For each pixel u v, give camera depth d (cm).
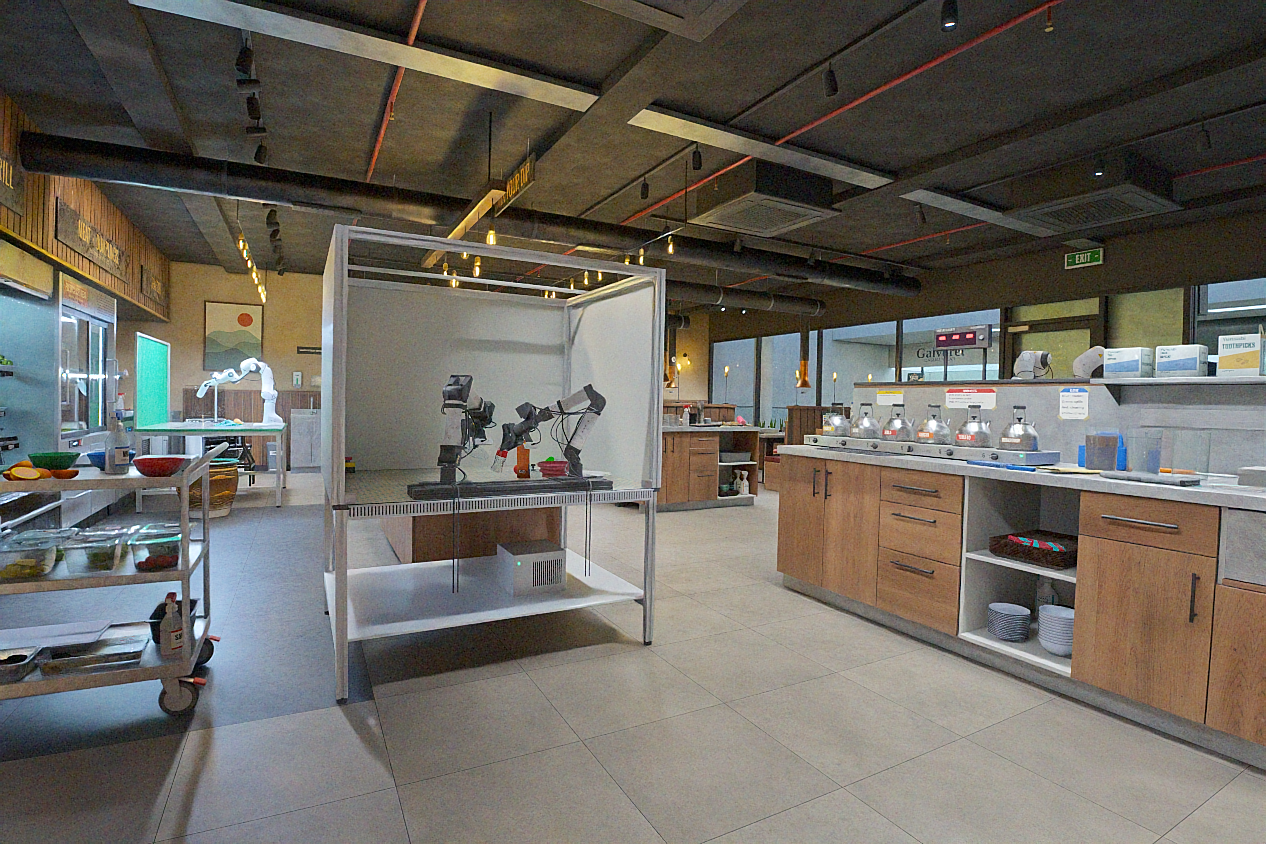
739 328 1191.7
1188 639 204.0
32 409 413.4
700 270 857.4
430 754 196.8
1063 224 505.9
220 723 209.8
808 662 275.5
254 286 893.8
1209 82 308.4
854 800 177.4
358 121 406.8
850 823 167.3
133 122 405.7
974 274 770.6
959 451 301.7
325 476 268.1
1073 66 317.6
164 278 810.2
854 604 342.3
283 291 912.2
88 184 513.5
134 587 352.9
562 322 385.7
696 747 205.1
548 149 430.0
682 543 507.2
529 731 212.9
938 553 290.4
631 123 390.0
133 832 153.8
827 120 393.4
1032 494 305.5
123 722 206.8
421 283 946.0
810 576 364.3
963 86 344.1
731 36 289.5
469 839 158.3
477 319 359.9
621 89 342.9
